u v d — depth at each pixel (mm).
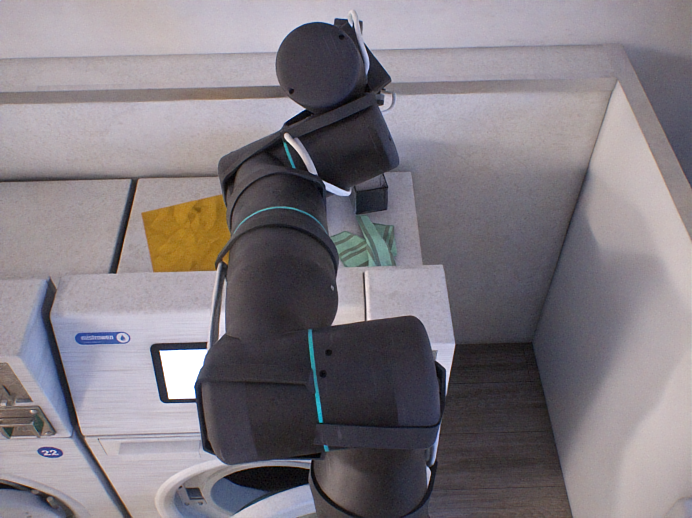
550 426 2277
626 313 1655
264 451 562
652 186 1500
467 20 1694
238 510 1772
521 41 1740
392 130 1768
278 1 1644
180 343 1277
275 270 638
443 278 1276
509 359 2439
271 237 676
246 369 553
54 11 1647
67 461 1466
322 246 700
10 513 1545
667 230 1437
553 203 1975
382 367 553
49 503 1613
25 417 1317
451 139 1795
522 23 1704
